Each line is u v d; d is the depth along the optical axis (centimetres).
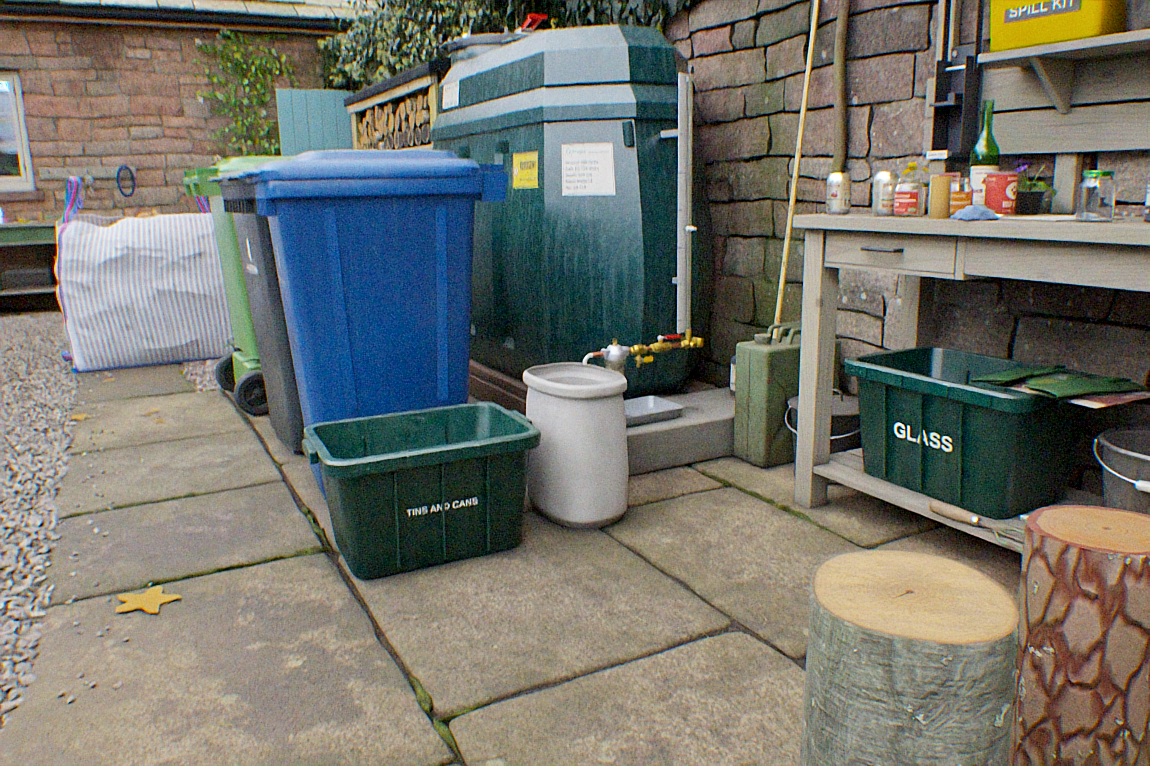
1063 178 220.6
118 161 777.1
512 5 466.6
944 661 51.3
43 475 295.3
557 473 238.6
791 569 213.7
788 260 323.7
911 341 262.1
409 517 211.7
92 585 210.7
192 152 806.2
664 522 245.5
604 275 308.1
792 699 159.3
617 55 300.6
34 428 357.3
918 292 257.5
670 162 307.1
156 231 470.7
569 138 307.0
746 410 292.7
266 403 372.3
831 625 55.1
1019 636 71.7
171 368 478.8
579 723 153.2
